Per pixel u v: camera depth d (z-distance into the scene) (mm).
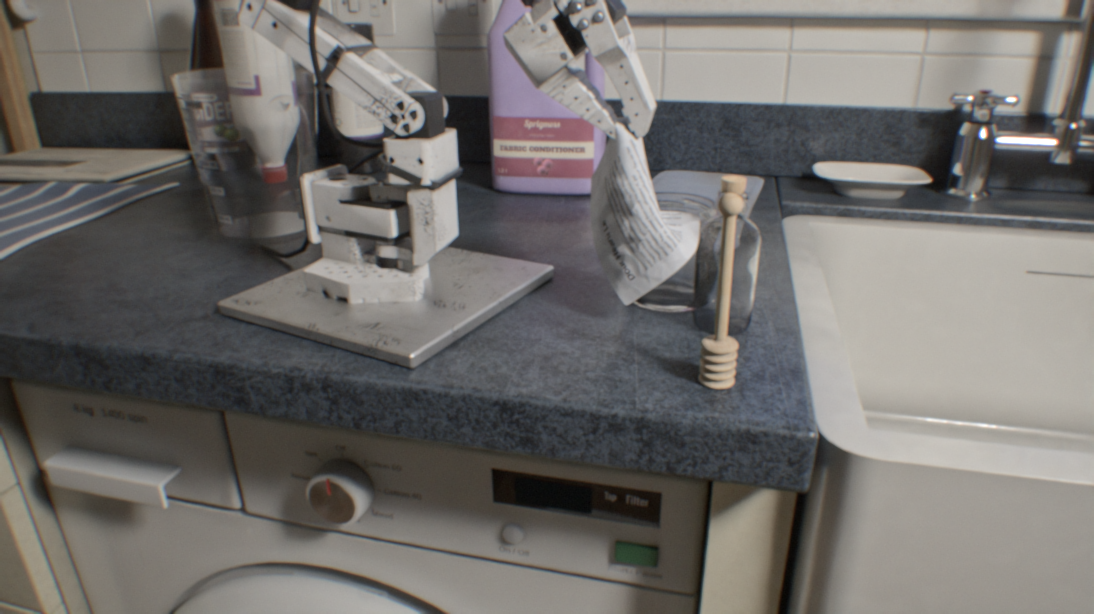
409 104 451
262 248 635
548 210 754
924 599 388
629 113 437
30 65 1123
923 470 358
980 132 760
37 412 603
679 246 446
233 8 783
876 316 771
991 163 775
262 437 545
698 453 381
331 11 961
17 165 946
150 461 587
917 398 792
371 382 418
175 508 610
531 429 402
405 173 467
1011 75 791
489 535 525
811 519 405
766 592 444
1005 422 777
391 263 540
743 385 406
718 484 423
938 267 736
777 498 416
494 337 468
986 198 781
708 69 870
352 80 453
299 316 477
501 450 413
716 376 399
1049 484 344
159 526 625
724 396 395
